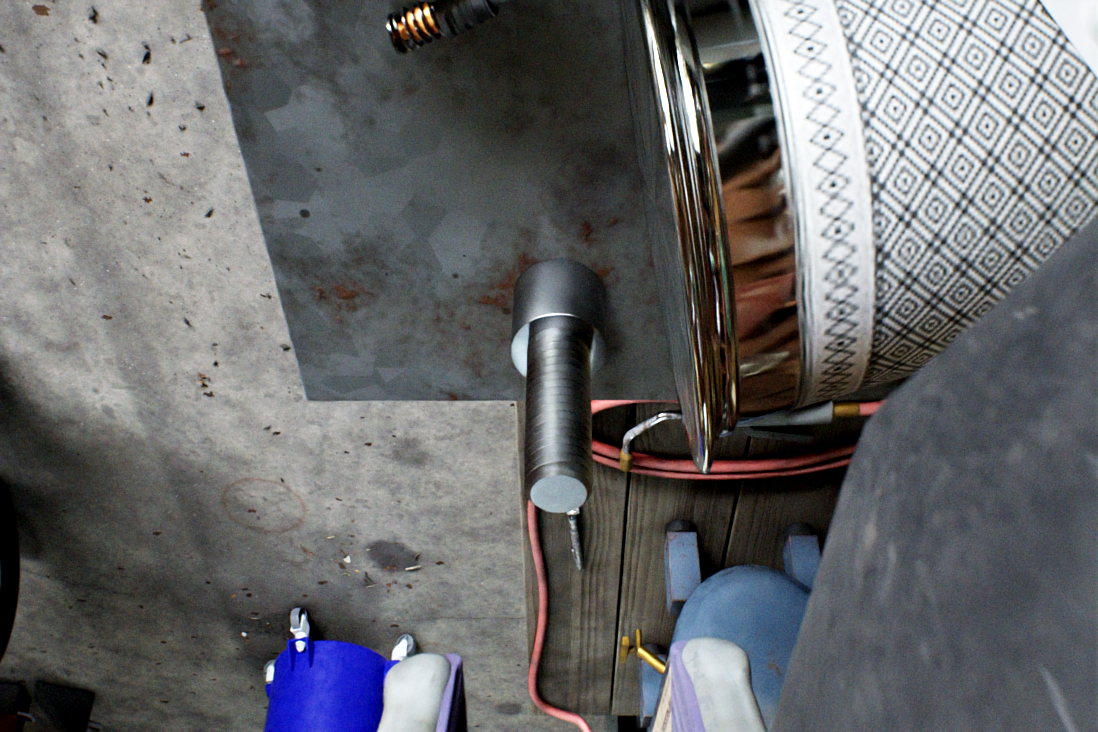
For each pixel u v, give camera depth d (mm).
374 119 279
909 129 182
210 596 2301
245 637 2435
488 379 354
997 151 183
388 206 300
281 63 266
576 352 302
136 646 2471
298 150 286
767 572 1201
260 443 1907
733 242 185
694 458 228
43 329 1691
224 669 2553
